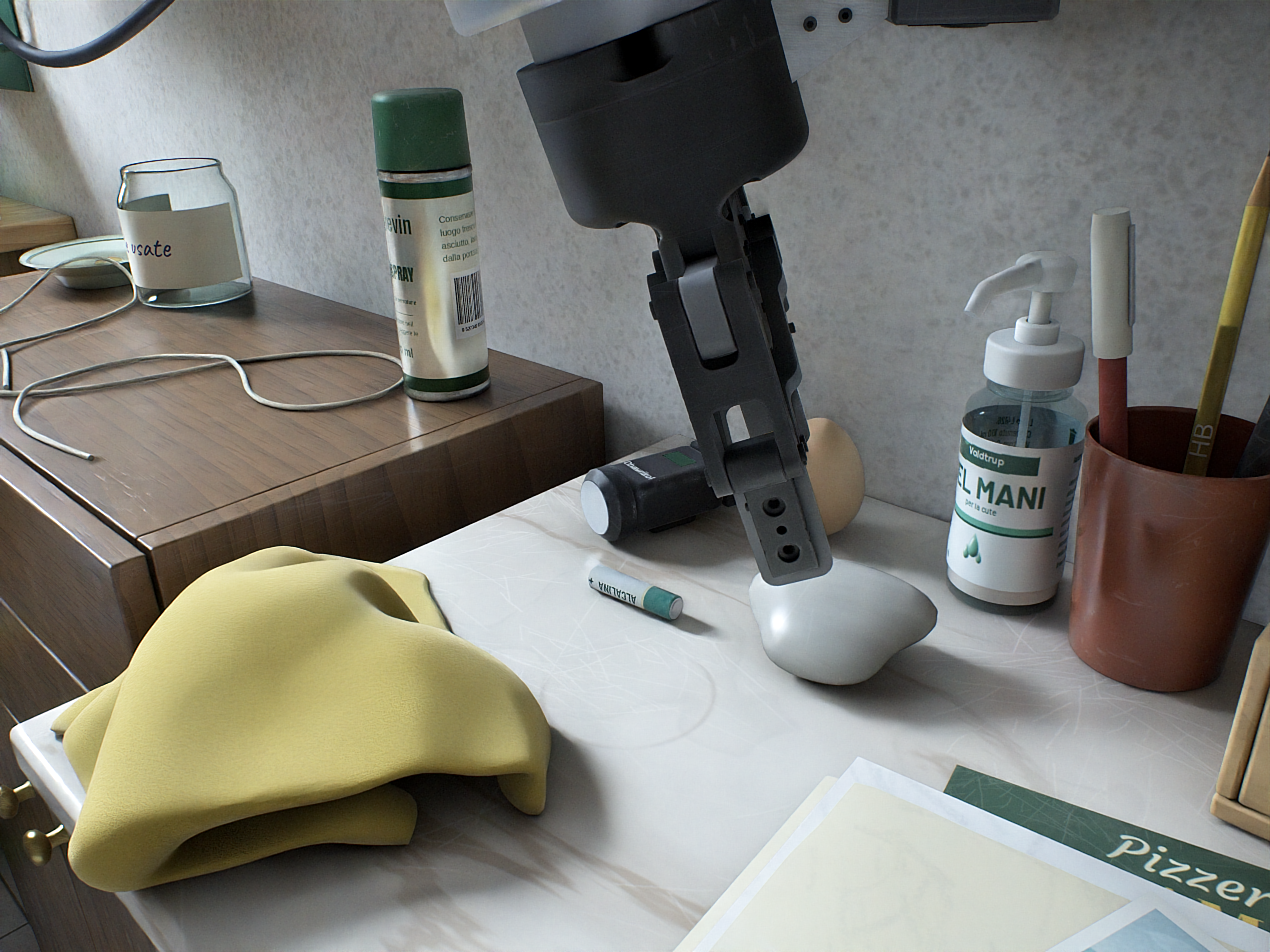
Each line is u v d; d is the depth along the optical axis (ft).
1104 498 1.136
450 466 1.782
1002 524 1.285
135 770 0.954
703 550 1.520
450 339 1.882
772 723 1.156
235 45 2.634
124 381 2.057
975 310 1.147
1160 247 1.265
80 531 1.503
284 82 2.529
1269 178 1.127
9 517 1.732
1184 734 1.119
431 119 1.727
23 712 2.260
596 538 1.563
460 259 1.839
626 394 2.028
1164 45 1.193
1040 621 1.326
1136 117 1.238
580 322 2.054
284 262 2.822
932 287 1.496
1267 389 1.234
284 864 0.986
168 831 0.917
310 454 1.721
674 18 0.844
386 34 2.190
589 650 1.295
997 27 1.316
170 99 2.983
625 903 0.932
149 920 0.948
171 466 1.692
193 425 1.857
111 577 1.413
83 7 3.192
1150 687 1.182
